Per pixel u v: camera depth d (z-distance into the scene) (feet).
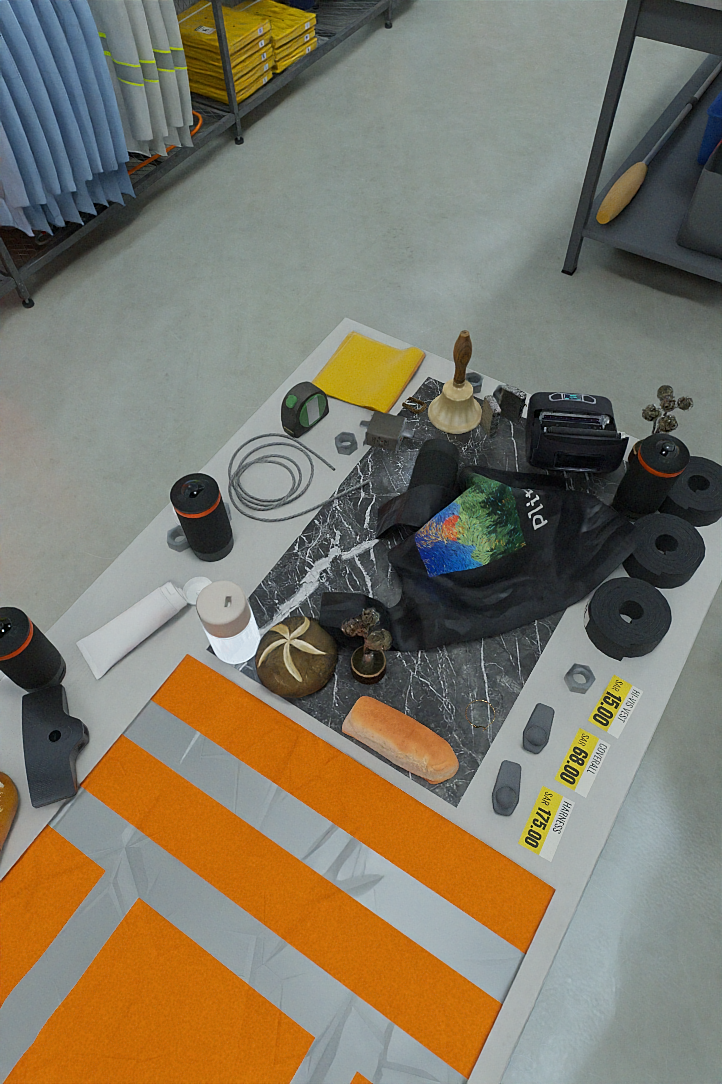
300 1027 2.290
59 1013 2.328
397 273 8.242
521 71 10.606
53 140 6.979
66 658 3.009
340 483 3.455
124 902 2.496
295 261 8.408
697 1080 4.253
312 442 3.596
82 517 6.545
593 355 7.458
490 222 8.700
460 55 10.913
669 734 5.346
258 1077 2.225
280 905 2.478
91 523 6.507
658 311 7.784
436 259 8.356
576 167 9.262
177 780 2.713
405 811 2.626
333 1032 2.281
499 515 2.979
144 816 2.647
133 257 8.532
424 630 2.950
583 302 7.894
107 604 3.140
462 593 3.098
